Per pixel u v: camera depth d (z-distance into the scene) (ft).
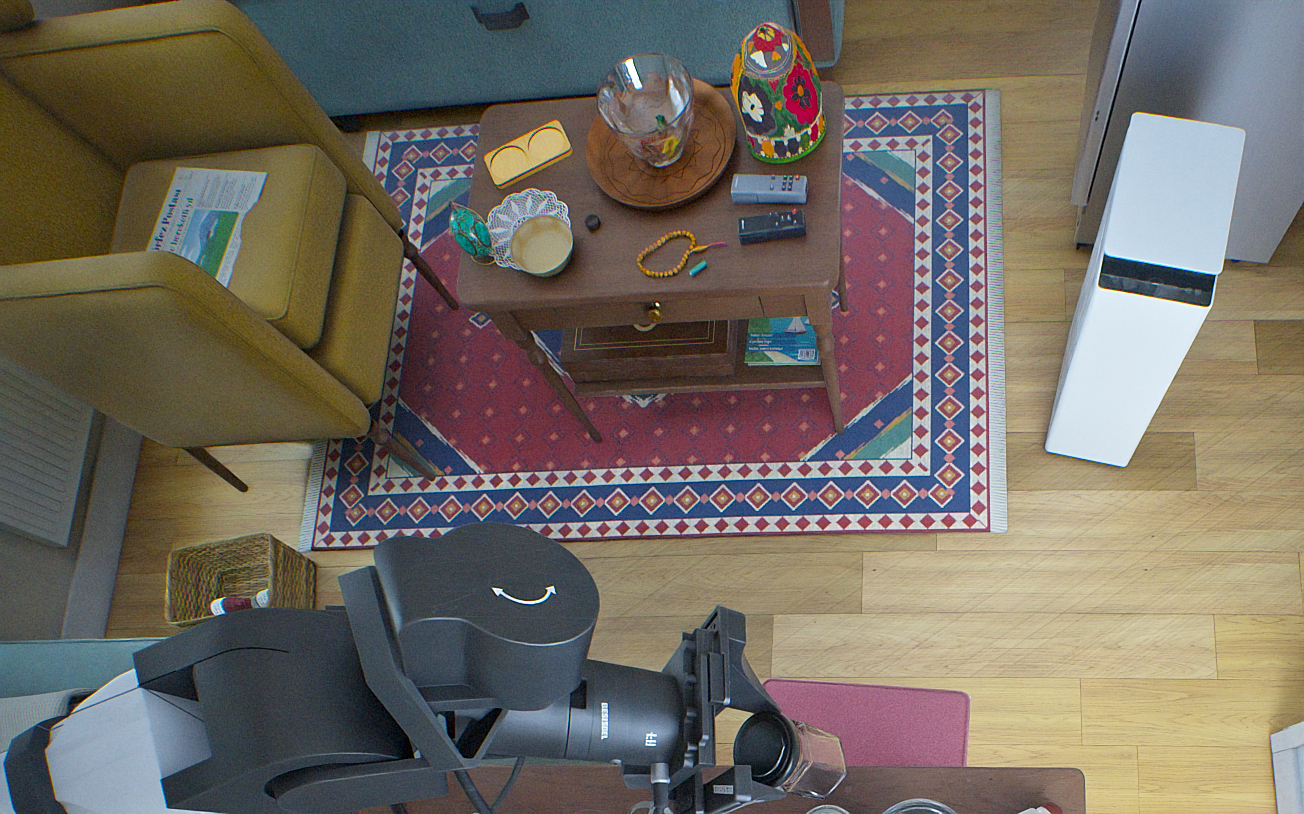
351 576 0.611
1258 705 4.572
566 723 0.847
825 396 5.024
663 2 4.715
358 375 4.237
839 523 4.883
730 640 0.978
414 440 5.184
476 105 5.621
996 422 4.920
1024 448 4.909
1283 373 4.876
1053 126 5.262
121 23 3.379
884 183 5.246
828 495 4.917
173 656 0.611
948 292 5.084
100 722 0.604
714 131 3.644
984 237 5.131
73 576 4.945
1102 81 3.869
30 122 3.644
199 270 3.275
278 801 0.637
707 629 1.016
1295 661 4.598
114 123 3.786
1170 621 4.684
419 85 5.230
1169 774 4.546
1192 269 3.350
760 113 3.338
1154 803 4.527
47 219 3.724
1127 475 4.839
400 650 0.591
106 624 5.161
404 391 5.249
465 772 0.818
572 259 3.601
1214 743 4.556
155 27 3.381
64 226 3.795
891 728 3.119
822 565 4.876
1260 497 4.763
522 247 3.585
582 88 5.277
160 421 4.161
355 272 4.185
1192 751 4.557
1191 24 3.532
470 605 0.598
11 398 4.411
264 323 3.622
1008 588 4.777
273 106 3.727
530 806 2.179
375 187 4.335
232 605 4.841
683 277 3.544
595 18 4.804
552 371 4.329
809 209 3.556
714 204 3.595
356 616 0.623
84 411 4.832
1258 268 5.000
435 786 0.769
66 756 0.599
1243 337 4.935
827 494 4.918
